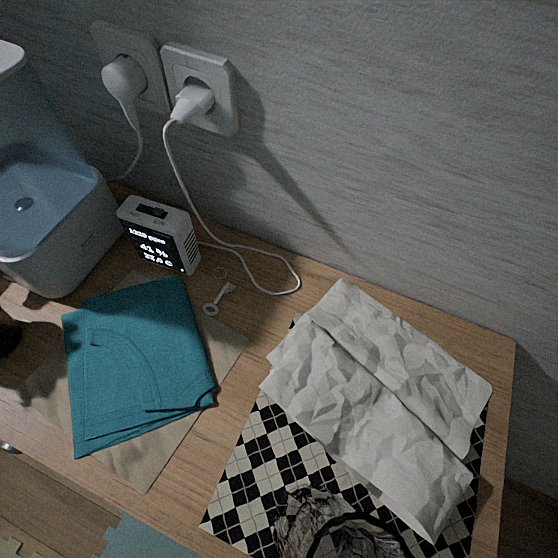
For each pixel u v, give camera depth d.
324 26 0.263
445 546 0.356
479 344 0.470
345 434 0.392
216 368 0.435
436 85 0.264
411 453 0.365
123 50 0.346
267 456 0.389
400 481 0.348
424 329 0.477
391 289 0.508
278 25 0.276
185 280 0.497
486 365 0.455
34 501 1.015
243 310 0.478
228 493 0.370
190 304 0.469
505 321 0.458
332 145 0.347
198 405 0.408
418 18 0.235
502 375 0.450
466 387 0.434
